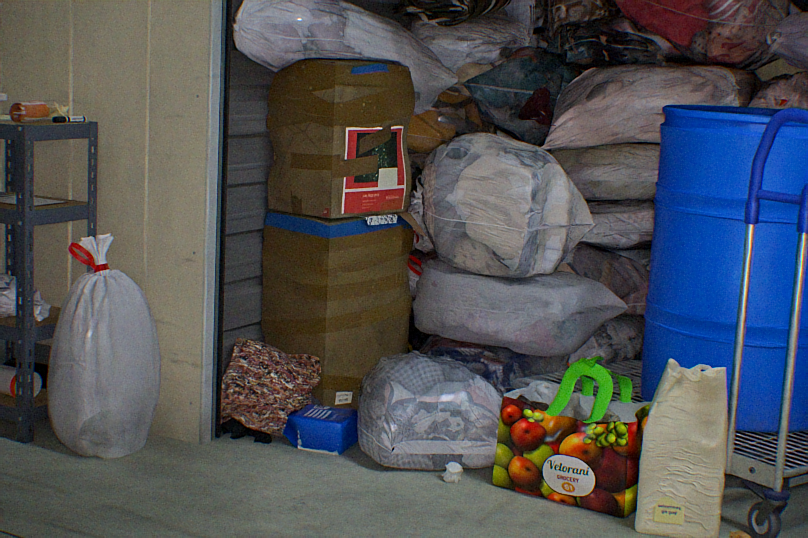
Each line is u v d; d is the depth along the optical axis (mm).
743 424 3581
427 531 3270
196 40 3687
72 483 3483
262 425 3904
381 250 4160
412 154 4843
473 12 4545
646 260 4871
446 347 4192
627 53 4564
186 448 3825
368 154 4050
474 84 4526
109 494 3415
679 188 3618
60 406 3683
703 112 3528
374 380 3823
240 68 3989
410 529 3277
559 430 3501
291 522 3284
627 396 3695
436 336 4317
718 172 3514
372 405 3761
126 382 3659
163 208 3825
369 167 4063
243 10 3845
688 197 3588
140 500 3384
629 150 4355
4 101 4102
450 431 3689
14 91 4074
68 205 3838
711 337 3574
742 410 3573
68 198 4014
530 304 3982
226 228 4036
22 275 3710
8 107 4096
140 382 3688
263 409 3950
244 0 3871
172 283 3844
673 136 3634
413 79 4253
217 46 3684
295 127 4031
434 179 4116
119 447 3711
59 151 4009
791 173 3454
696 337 3600
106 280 3675
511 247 3993
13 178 4082
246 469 3667
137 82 3817
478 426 3696
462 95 4722
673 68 4319
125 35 3818
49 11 3958
